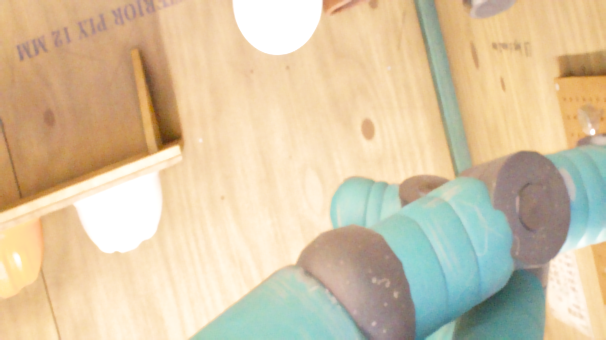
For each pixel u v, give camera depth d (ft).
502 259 0.497
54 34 7.071
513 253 0.500
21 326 7.159
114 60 7.130
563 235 0.514
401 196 0.652
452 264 0.482
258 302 0.449
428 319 0.480
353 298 0.454
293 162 7.322
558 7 4.864
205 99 7.222
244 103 7.256
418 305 0.473
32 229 6.496
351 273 0.457
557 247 0.512
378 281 0.460
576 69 4.835
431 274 0.477
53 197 6.066
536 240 0.507
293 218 7.346
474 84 6.711
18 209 6.045
